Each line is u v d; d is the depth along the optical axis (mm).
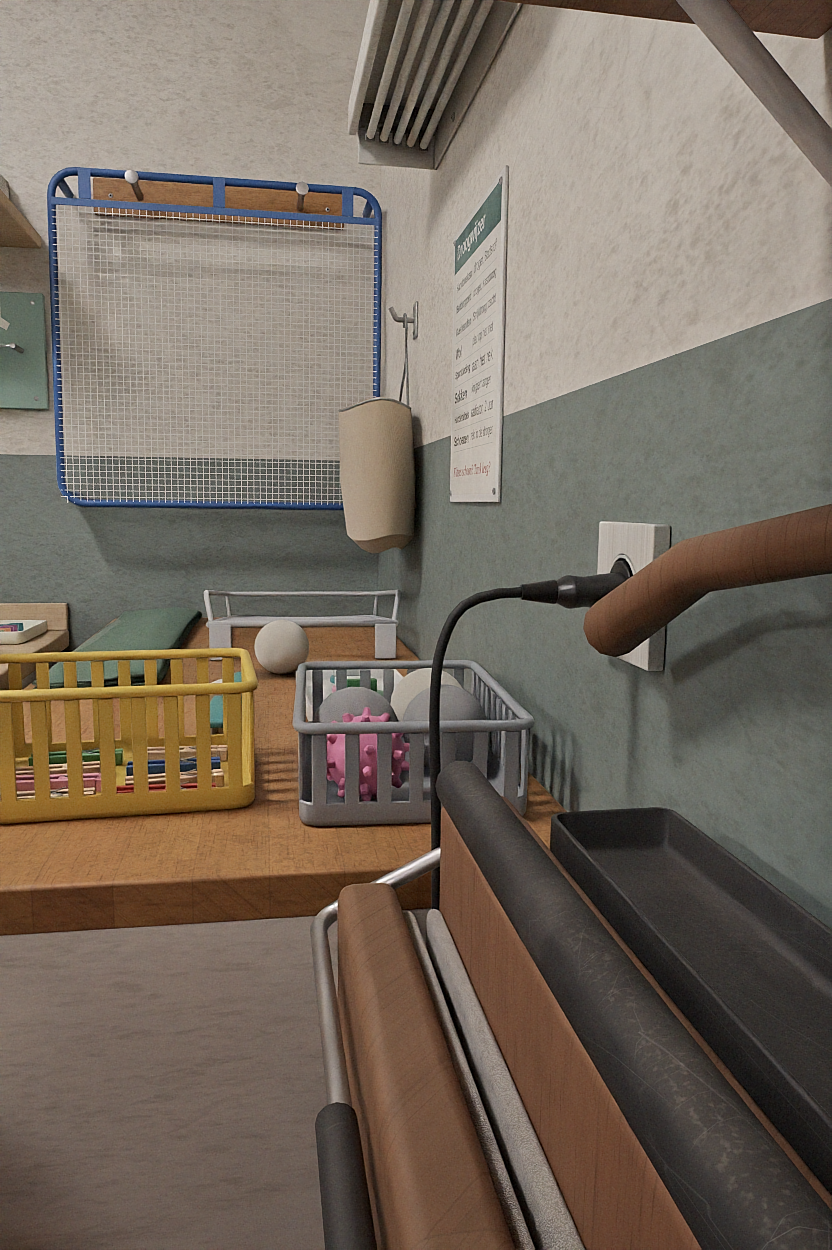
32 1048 514
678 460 462
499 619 824
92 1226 536
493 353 816
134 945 515
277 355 1627
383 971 353
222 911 520
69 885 503
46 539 1603
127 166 1538
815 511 280
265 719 892
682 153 452
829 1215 157
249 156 1570
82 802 599
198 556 1654
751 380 391
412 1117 269
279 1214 556
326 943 423
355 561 1706
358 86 947
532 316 710
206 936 522
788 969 308
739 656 404
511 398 774
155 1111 532
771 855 380
